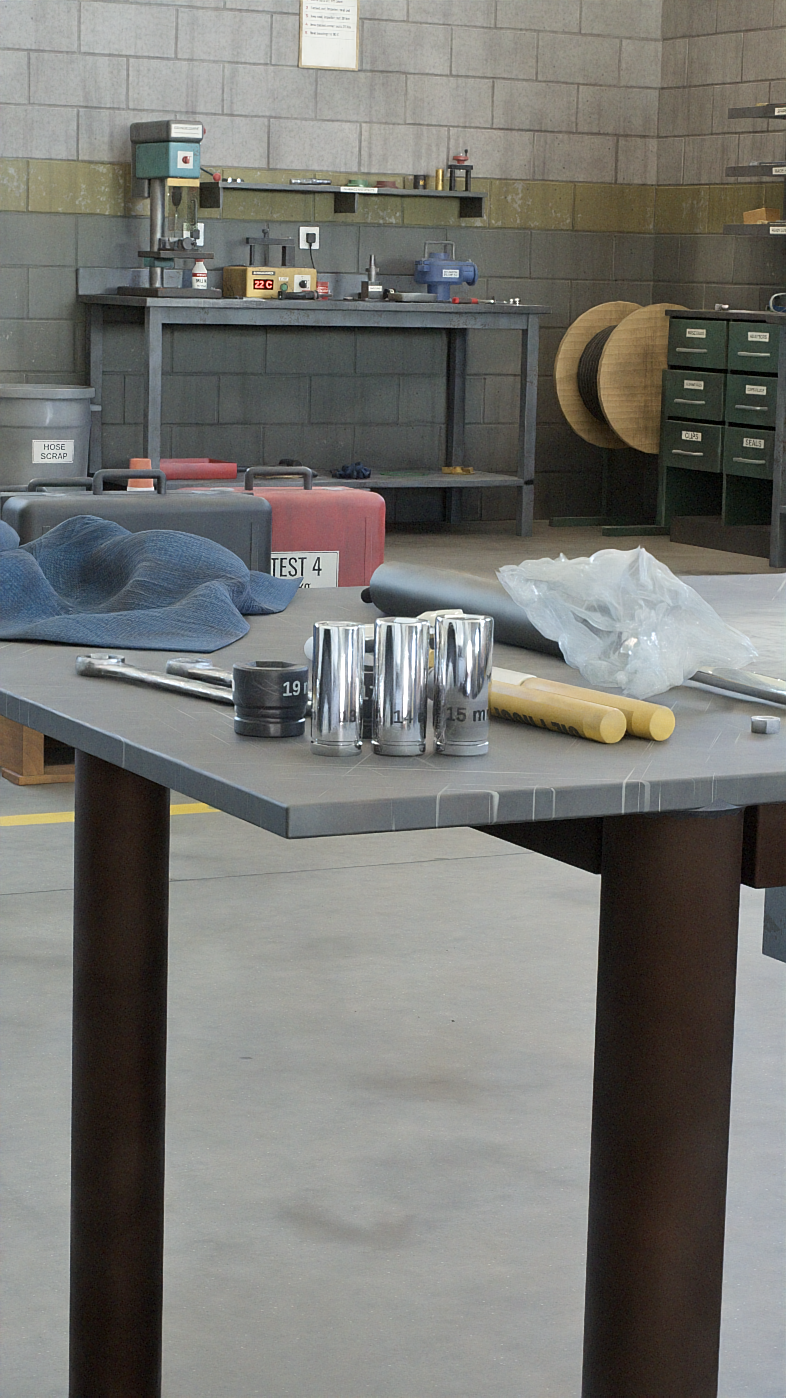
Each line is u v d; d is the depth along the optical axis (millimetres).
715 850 1219
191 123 10672
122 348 11194
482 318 11158
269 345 11476
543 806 1171
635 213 12157
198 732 1286
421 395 11820
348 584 6339
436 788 1162
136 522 5761
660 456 11554
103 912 1785
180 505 5805
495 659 1554
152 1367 1843
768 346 10582
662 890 1217
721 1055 1238
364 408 11709
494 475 11513
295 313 10793
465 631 1230
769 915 2027
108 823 1776
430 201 11710
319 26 11365
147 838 1783
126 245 11141
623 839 1224
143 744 1250
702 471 11340
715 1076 1237
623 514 12346
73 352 11105
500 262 11897
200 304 10559
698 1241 1245
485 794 1158
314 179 11350
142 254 10809
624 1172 1241
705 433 10975
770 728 1323
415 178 11541
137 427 11270
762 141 11485
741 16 11574
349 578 6338
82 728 1308
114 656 1462
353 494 6331
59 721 1333
